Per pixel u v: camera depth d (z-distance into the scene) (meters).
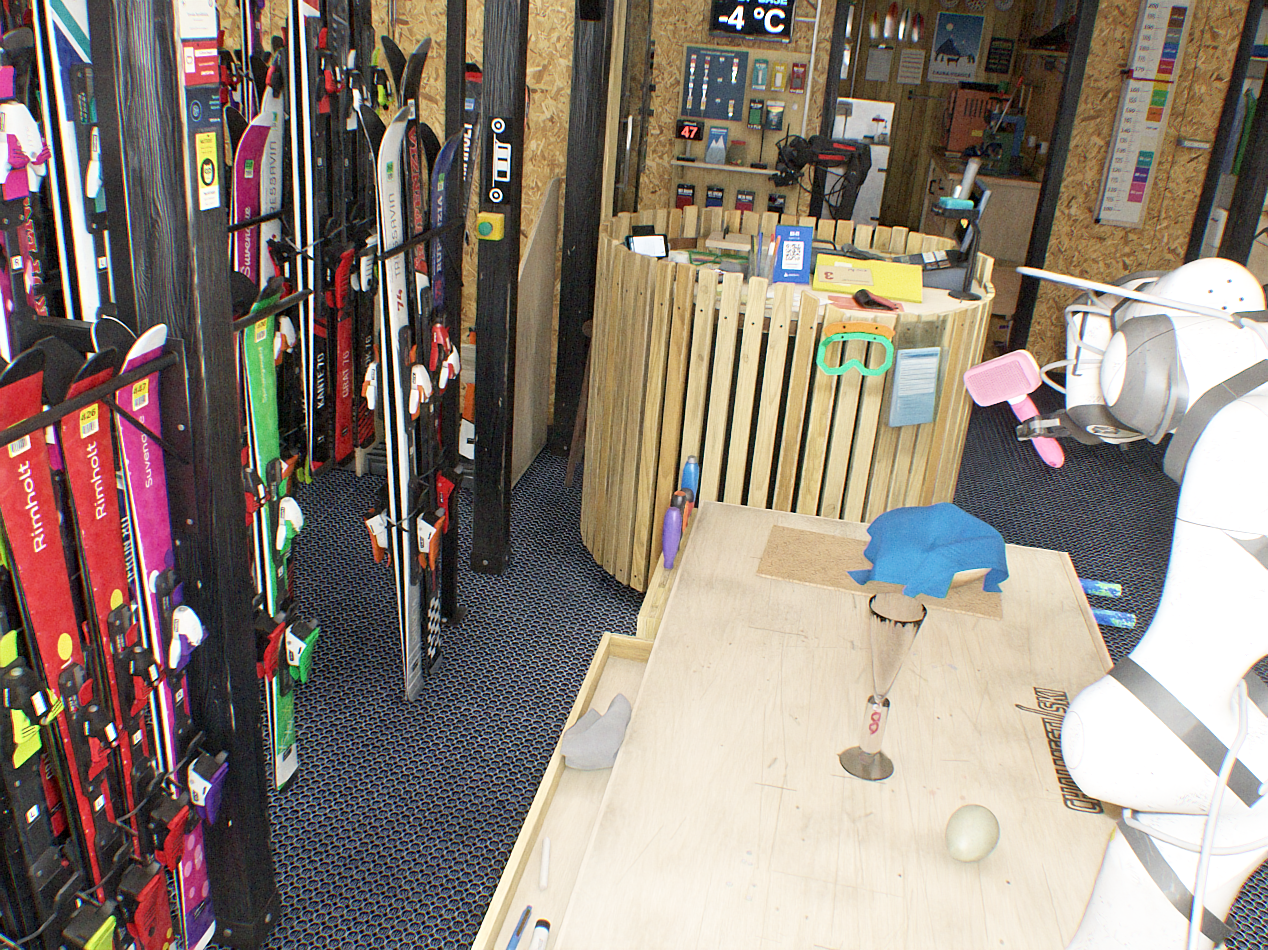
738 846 1.245
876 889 1.197
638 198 5.791
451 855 2.365
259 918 2.064
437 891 2.257
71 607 1.466
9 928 1.451
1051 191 5.675
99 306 1.748
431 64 4.154
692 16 5.682
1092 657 1.698
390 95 2.632
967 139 8.912
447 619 3.253
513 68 2.941
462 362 3.901
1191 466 0.892
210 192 1.562
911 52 9.766
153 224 1.540
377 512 2.694
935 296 3.207
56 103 1.619
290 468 2.891
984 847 1.219
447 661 3.058
